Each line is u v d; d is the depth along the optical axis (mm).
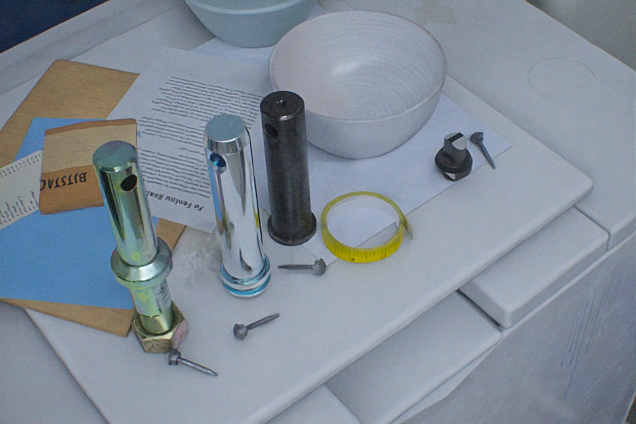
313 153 872
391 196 837
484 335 797
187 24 1001
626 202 857
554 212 830
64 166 850
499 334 799
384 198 817
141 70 953
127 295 763
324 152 873
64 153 862
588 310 910
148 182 843
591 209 852
